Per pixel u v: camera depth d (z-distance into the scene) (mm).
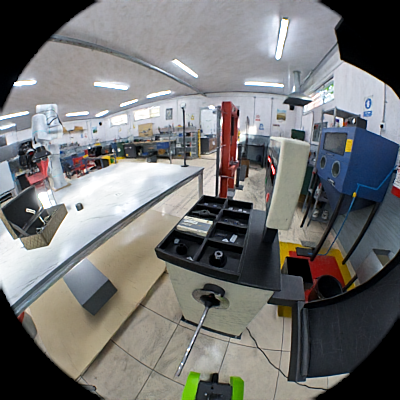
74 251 361
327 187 1318
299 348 227
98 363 405
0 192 1117
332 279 853
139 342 646
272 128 4894
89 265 814
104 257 1089
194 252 531
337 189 1001
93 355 360
